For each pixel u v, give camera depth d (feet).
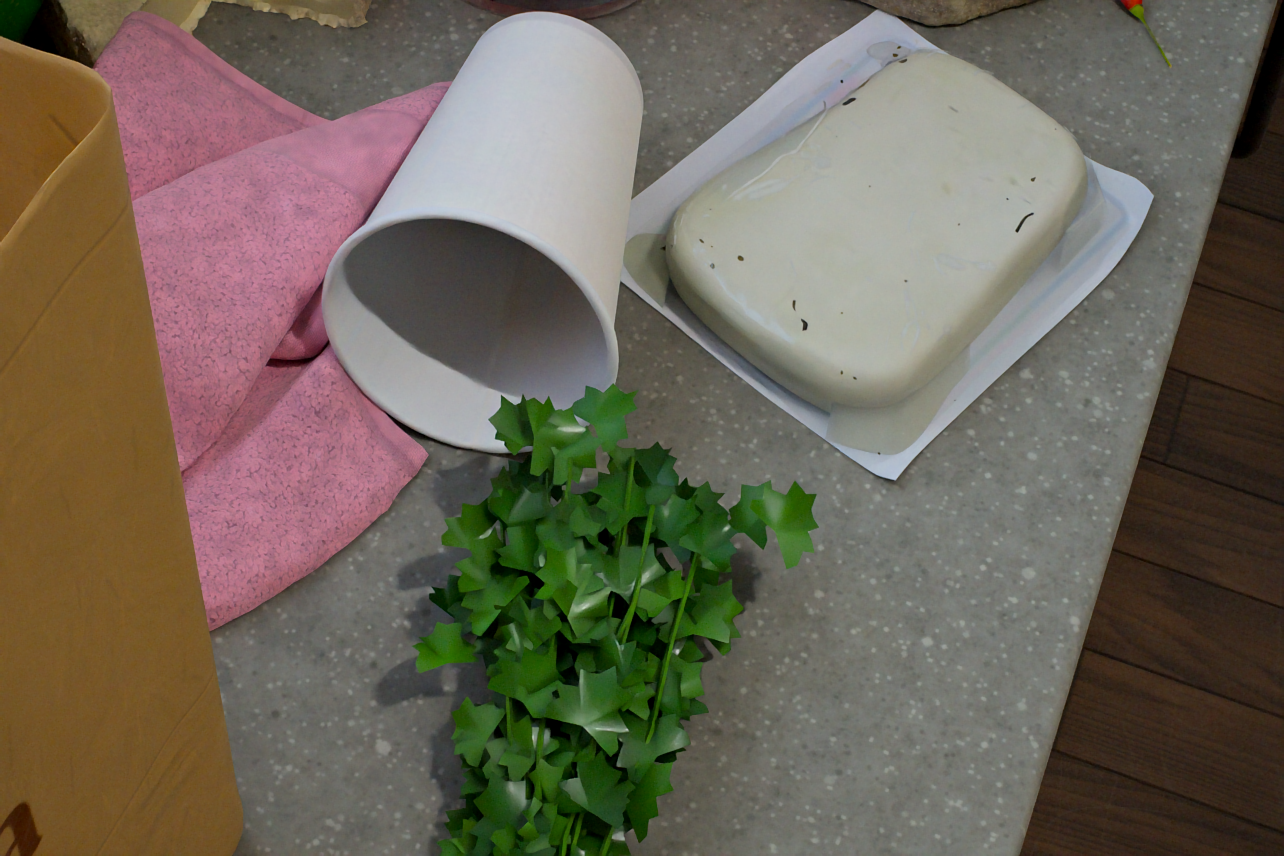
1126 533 6.216
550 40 2.632
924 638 2.506
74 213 1.628
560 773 2.309
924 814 2.405
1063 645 2.505
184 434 2.531
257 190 2.601
